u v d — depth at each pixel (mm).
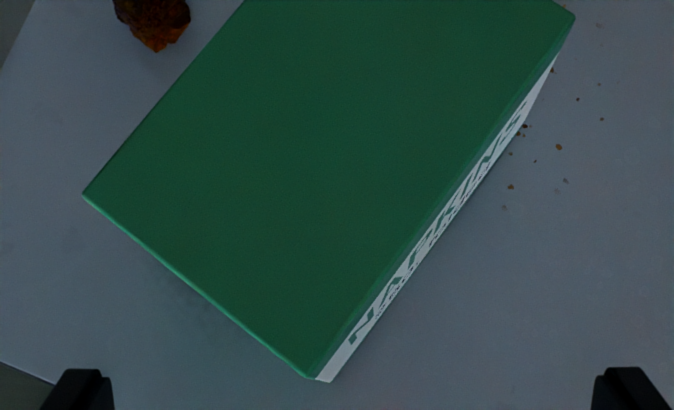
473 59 276
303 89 277
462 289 375
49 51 425
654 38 402
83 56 423
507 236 380
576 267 374
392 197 265
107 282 388
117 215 270
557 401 358
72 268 392
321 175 268
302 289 259
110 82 417
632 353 361
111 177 274
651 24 404
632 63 399
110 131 410
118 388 374
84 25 428
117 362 378
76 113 414
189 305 382
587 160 387
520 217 382
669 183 381
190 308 382
